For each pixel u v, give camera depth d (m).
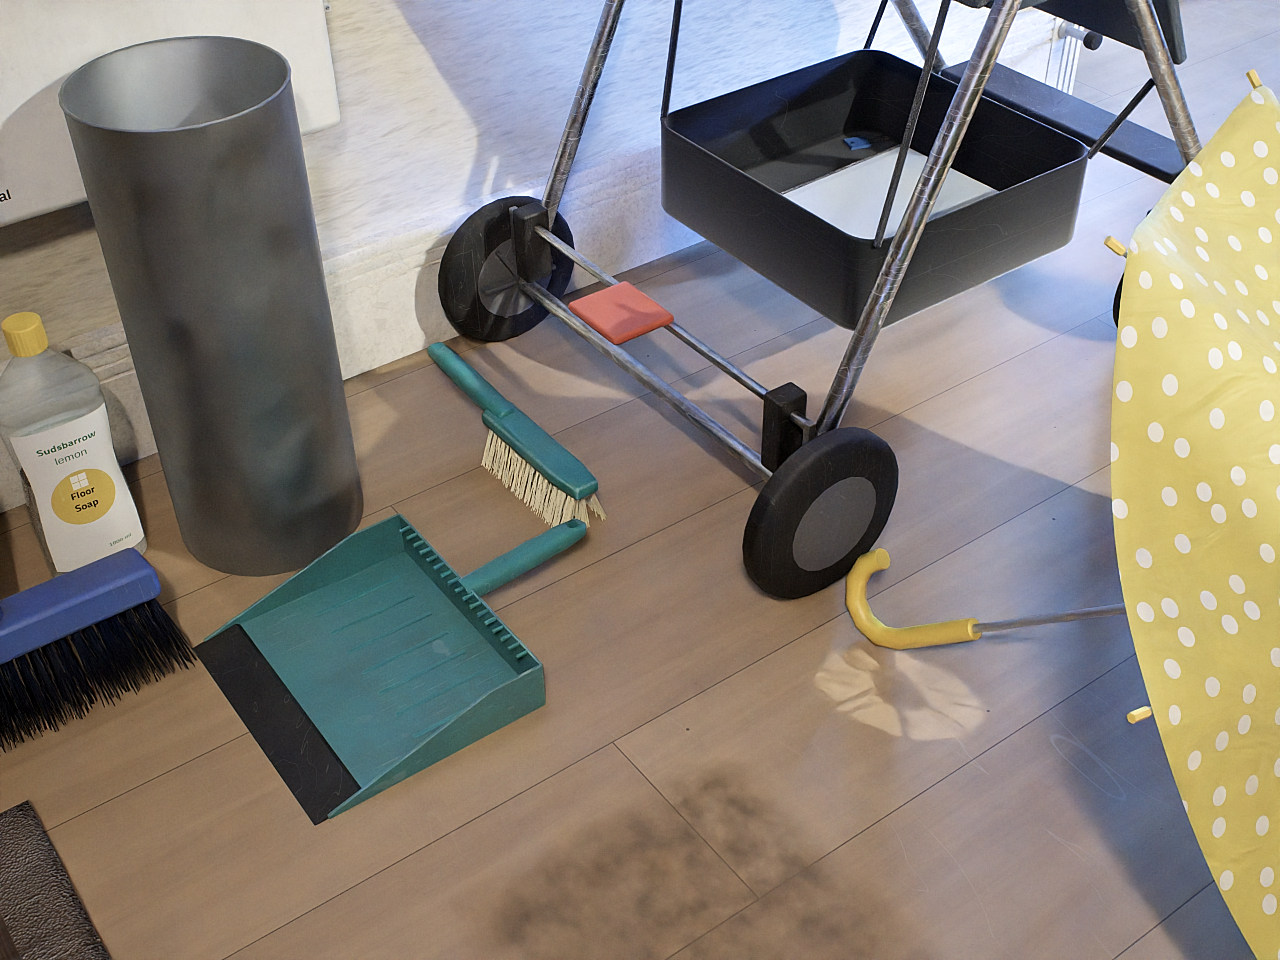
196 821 1.170
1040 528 1.426
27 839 1.146
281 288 1.227
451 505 1.465
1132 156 1.583
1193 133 1.462
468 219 1.584
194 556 1.408
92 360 1.440
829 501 1.279
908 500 1.461
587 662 1.297
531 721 1.245
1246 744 0.806
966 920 1.089
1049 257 1.814
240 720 1.251
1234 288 0.903
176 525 1.448
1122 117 1.436
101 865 1.139
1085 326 1.695
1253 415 0.858
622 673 1.286
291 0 1.301
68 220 1.372
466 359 1.662
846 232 1.461
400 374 1.641
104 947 1.082
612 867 1.130
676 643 1.314
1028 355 1.652
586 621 1.337
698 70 1.733
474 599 1.300
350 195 1.539
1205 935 1.077
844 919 1.092
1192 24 2.361
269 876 1.128
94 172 1.147
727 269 1.803
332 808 1.174
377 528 1.374
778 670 1.286
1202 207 0.929
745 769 1.202
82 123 1.118
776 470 1.257
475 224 1.577
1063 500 1.458
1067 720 1.238
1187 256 0.884
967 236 1.397
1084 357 1.647
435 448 1.537
